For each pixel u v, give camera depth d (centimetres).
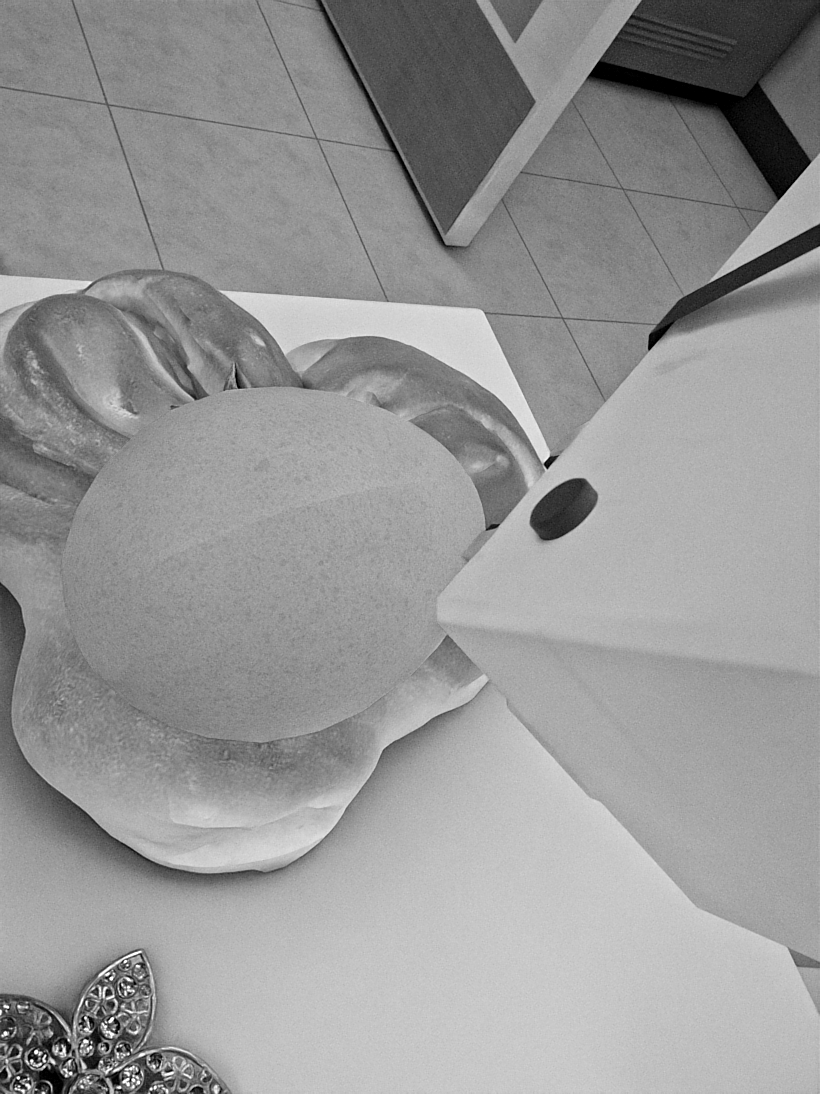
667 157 225.1
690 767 8.4
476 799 27.9
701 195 223.3
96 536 16.8
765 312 9.7
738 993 28.6
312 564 16.5
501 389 37.1
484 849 27.3
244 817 21.9
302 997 23.3
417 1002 24.4
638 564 7.9
